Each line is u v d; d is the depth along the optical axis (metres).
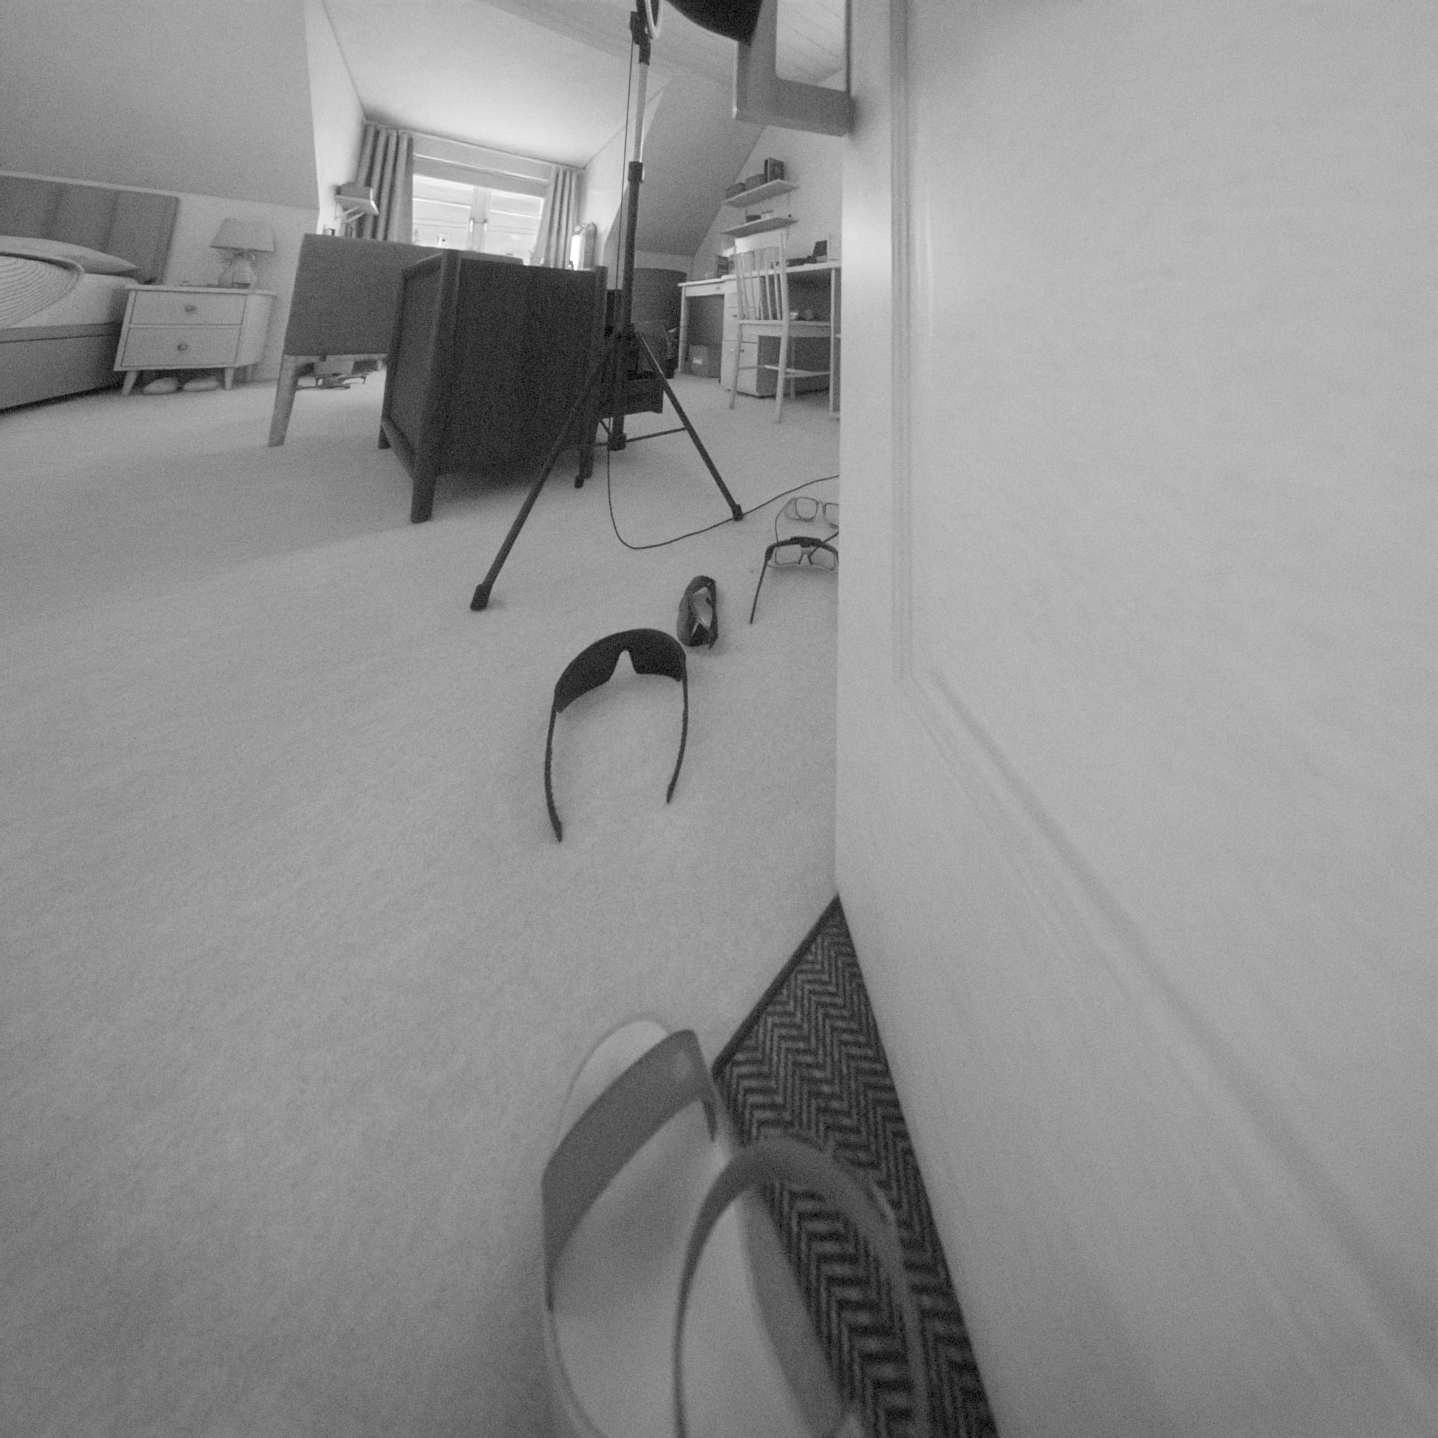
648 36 1.013
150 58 2.051
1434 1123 0.080
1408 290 0.089
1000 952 0.176
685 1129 0.216
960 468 0.220
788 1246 0.200
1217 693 0.115
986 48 0.218
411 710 0.474
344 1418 0.166
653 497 1.056
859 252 0.350
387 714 0.468
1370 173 0.094
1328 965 0.093
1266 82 0.112
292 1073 0.244
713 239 4.322
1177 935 0.120
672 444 1.503
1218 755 0.114
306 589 0.674
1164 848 0.124
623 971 0.288
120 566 0.719
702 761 0.428
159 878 0.327
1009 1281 0.162
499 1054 0.254
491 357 1.023
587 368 1.187
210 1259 0.194
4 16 1.796
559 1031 0.263
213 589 0.667
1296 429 0.103
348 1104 0.235
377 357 1.571
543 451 1.097
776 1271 0.196
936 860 0.217
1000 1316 0.165
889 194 0.306
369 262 1.558
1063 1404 0.140
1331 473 0.098
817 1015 0.268
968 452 0.215
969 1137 0.185
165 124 2.236
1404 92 0.090
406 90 3.317
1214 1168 0.110
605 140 4.185
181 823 0.363
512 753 0.431
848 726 0.321
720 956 0.296
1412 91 0.089
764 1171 0.145
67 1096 0.234
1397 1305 0.084
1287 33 0.109
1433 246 0.086
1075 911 0.153
